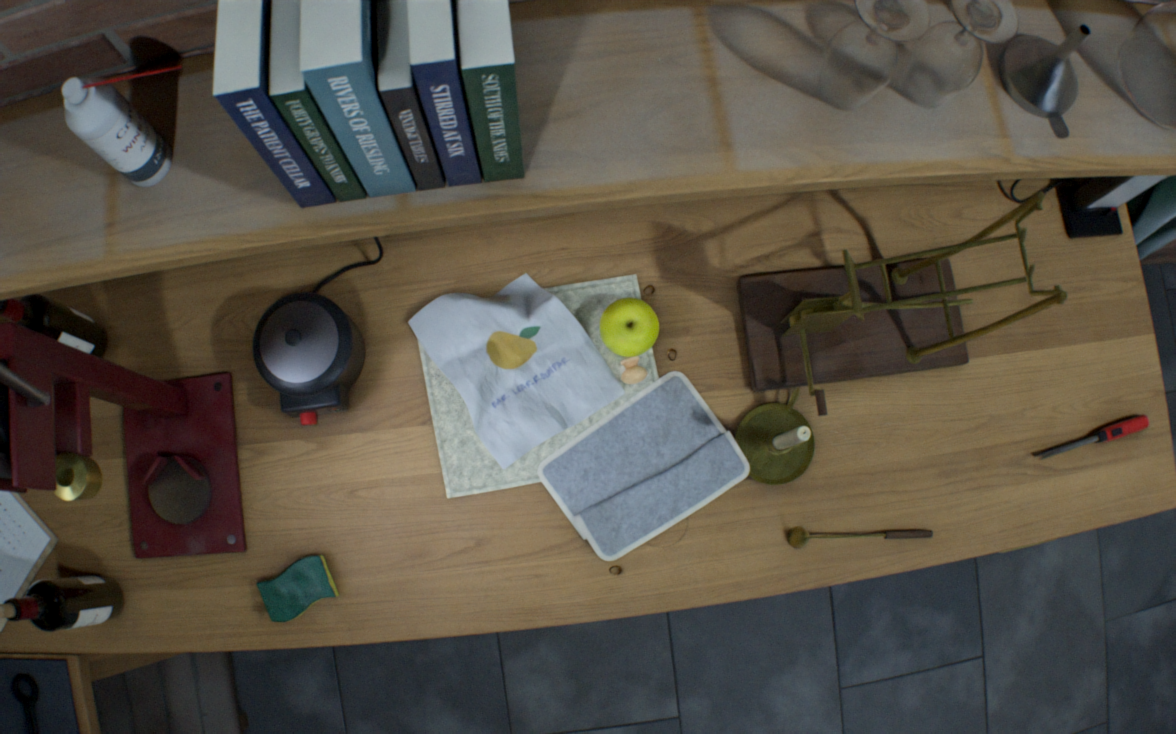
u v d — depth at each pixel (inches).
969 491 53.44
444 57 22.16
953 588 87.34
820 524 52.98
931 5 32.75
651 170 31.29
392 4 23.66
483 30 22.93
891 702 85.42
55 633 50.71
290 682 84.58
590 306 54.53
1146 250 63.66
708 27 32.25
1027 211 41.12
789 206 55.97
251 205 30.84
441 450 53.05
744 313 53.95
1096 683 85.78
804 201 56.04
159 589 51.45
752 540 52.77
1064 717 85.17
